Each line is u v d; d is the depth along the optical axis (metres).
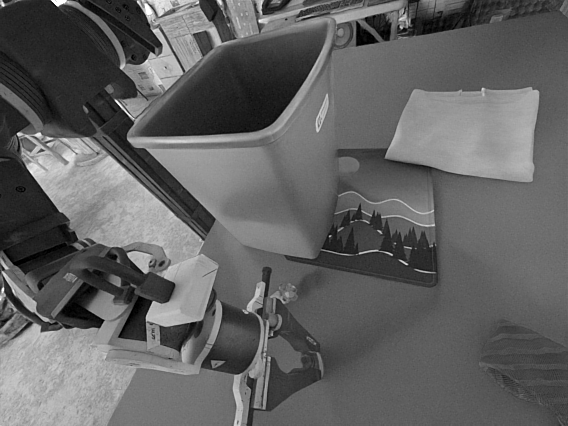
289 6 1.730
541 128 0.483
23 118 0.312
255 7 2.295
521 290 0.334
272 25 1.656
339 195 0.513
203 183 0.311
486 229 0.394
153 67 2.916
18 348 1.483
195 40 2.471
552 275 0.335
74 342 1.403
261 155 0.225
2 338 1.480
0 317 1.489
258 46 0.379
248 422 0.198
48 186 2.694
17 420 1.222
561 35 0.639
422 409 0.290
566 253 0.346
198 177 0.301
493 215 0.405
